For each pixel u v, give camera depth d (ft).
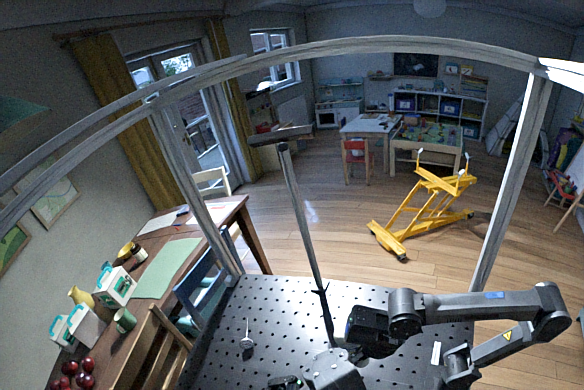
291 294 3.226
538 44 5.013
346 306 3.134
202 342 2.979
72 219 2.824
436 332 2.990
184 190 1.997
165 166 4.585
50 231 2.365
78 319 2.552
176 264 3.479
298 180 8.709
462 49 0.802
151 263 3.566
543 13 3.102
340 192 8.152
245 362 2.860
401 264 6.609
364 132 7.228
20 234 1.648
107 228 3.975
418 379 2.772
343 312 3.100
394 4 4.498
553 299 1.415
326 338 2.964
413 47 0.834
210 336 3.010
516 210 7.877
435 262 6.653
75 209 2.781
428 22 5.331
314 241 7.041
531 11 3.271
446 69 7.792
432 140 7.343
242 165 8.202
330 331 3.046
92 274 4.033
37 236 2.081
